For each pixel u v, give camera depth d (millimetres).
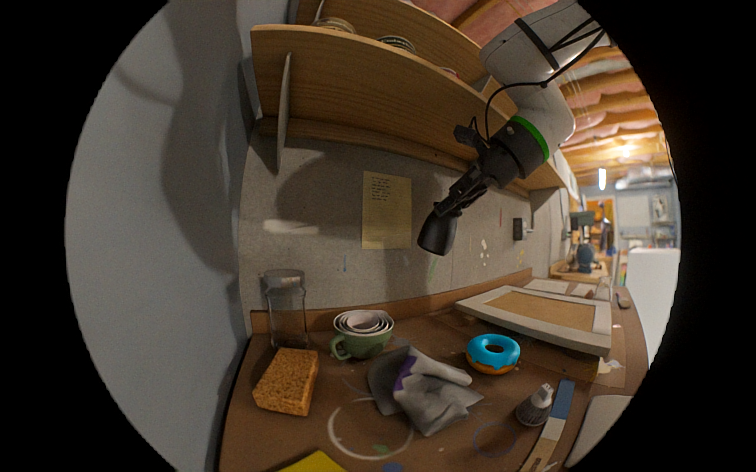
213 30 54
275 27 111
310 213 365
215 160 180
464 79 449
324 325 353
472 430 99
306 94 260
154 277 74
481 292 549
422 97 270
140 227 60
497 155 246
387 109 316
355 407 156
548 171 463
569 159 1848
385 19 258
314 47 159
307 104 290
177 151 95
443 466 62
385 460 79
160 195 82
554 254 1025
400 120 352
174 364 67
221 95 141
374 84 245
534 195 708
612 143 804
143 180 58
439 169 500
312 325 343
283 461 61
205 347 133
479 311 359
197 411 62
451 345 291
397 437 110
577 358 126
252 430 87
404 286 448
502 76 182
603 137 830
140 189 56
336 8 216
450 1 392
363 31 302
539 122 182
